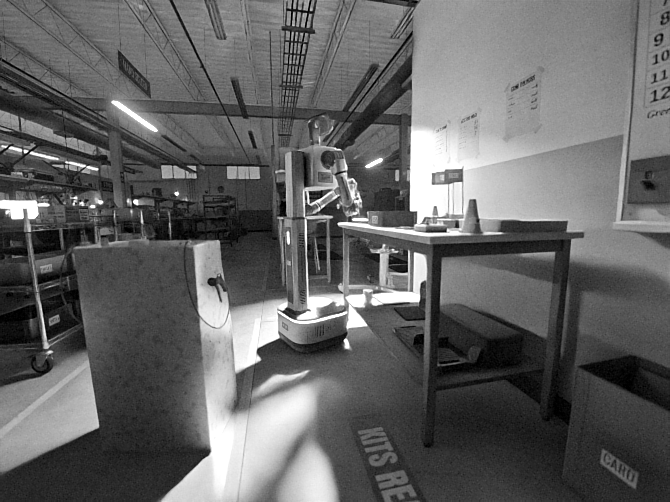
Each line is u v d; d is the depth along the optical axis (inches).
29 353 76.51
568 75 47.02
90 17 199.11
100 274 40.78
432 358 43.05
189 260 40.65
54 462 41.87
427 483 38.95
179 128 465.97
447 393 59.02
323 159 73.61
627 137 38.61
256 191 631.55
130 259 40.55
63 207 82.23
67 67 264.30
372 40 237.63
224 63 270.65
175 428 43.96
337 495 37.44
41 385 61.74
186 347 42.29
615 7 39.46
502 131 61.92
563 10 46.99
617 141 40.54
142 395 43.21
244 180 623.49
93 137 342.28
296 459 43.27
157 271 40.80
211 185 610.58
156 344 42.19
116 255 40.45
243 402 56.83
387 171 689.15
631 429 30.12
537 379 55.44
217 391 47.37
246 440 47.04
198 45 238.57
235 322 99.97
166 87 317.90
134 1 186.08
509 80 59.26
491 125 65.02
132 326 41.80
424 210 96.58
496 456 43.07
